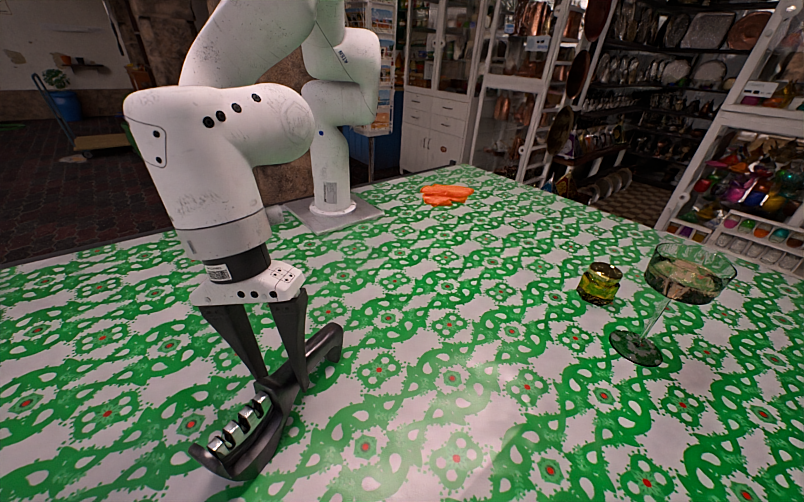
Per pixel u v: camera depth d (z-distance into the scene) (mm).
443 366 462
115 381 415
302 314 327
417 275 648
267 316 528
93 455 341
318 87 684
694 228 1579
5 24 4502
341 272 643
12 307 514
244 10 324
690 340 534
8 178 3026
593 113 3096
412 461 353
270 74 1335
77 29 4921
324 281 615
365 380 436
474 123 2886
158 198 2834
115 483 321
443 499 324
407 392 424
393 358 470
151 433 363
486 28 2471
